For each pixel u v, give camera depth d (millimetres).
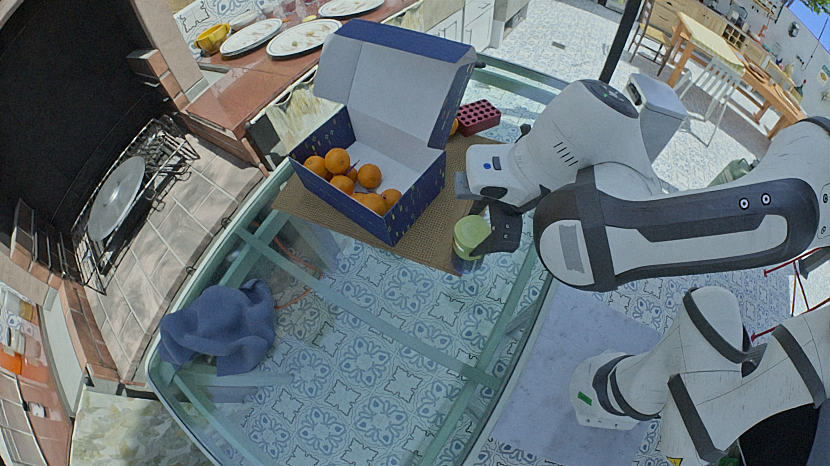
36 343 272
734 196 126
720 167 1820
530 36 2648
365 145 795
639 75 1337
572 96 250
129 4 391
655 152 1487
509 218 408
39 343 277
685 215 153
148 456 465
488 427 470
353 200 563
